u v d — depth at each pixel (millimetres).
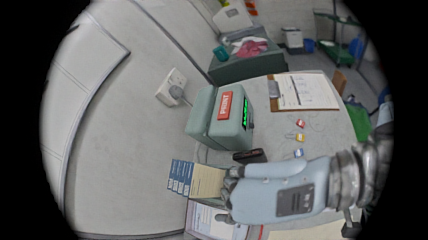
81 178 69
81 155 87
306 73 333
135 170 241
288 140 292
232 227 233
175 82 379
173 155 393
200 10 716
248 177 104
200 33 666
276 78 414
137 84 274
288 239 122
